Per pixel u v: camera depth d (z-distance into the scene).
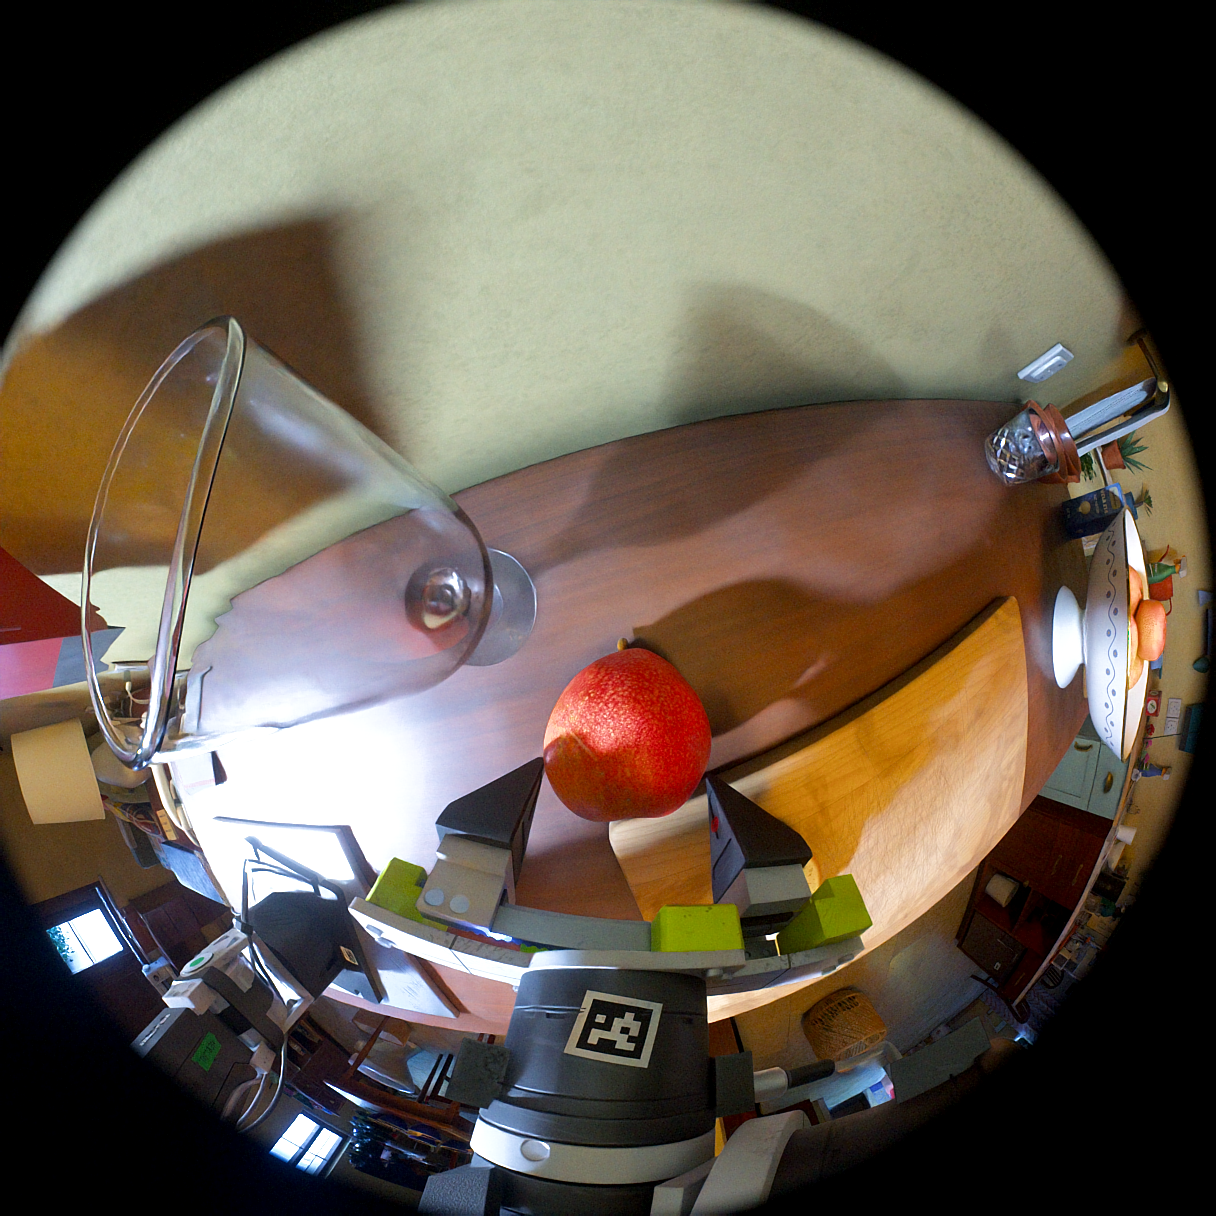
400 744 0.195
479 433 0.176
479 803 0.110
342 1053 0.813
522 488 0.201
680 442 0.197
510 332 0.113
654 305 0.113
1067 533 0.154
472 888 0.081
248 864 0.189
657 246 0.082
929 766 0.148
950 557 0.176
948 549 0.176
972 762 0.143
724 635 0.187
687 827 0.161
